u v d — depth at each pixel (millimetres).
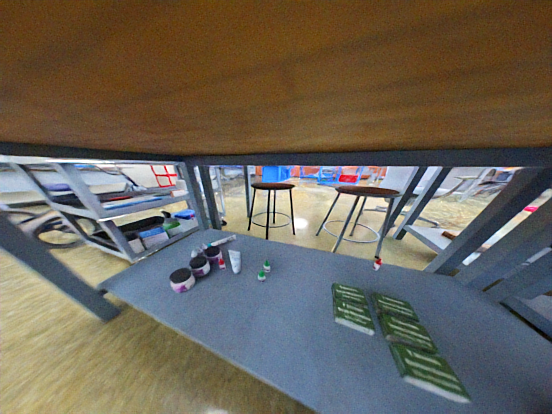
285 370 300
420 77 76
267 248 746
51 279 392
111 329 508
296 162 517
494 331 375
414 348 332
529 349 338
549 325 400
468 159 362
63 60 66
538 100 100
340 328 379
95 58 64
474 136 215
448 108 115
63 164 455
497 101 102
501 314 418
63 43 57
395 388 276
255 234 1229
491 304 449
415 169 920
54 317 546
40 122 162
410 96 96
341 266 615
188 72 73
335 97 98
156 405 348
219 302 448
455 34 51
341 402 259
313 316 408
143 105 114
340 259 662
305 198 2652
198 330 371
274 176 4511
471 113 125
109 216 584
